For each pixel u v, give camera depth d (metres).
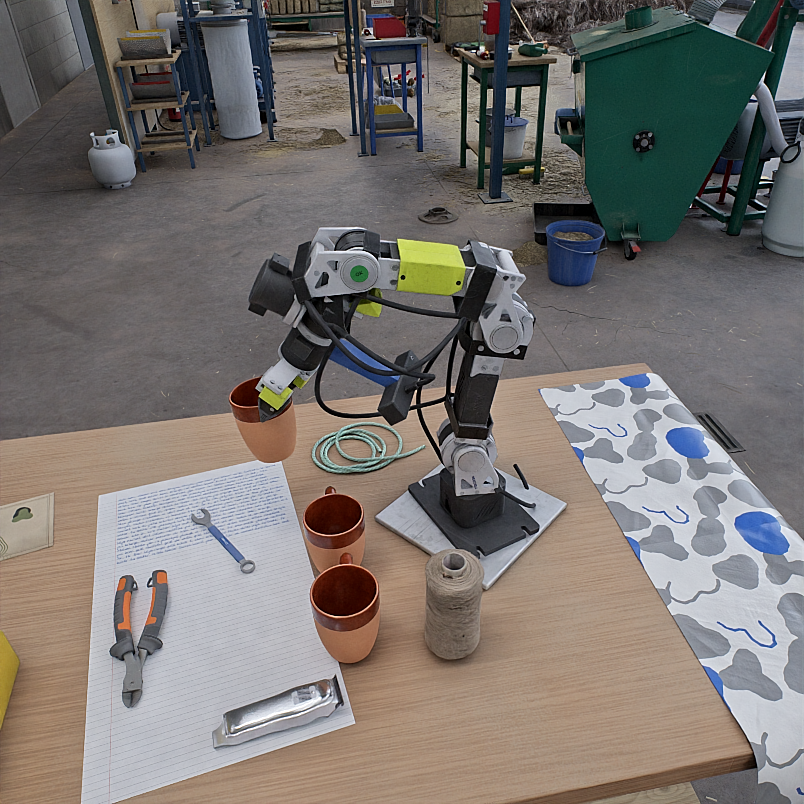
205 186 5.211
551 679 0.831
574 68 3.919
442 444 0.964
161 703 0.819
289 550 1.014
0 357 3.187
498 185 4.715
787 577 0.942
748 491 1.079
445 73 8.773
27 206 4.944
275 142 6.206
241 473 1.159
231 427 1.267
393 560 0.993
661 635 0.877
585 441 1.203
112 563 1.002
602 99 3.506
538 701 0.808
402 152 5.827
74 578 0.982
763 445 2.509
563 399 1.310
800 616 0.893
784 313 3.323
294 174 5.398
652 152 3.622
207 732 0.788
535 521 1.022
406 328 3.305
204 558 1.005
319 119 6.897
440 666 0.849
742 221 4.083
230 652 0.874
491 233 4.272
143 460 1.196
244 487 1.130
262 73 5.931
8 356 3.192
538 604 0.922
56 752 0.774
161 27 6.862
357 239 0.788
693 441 1.185
